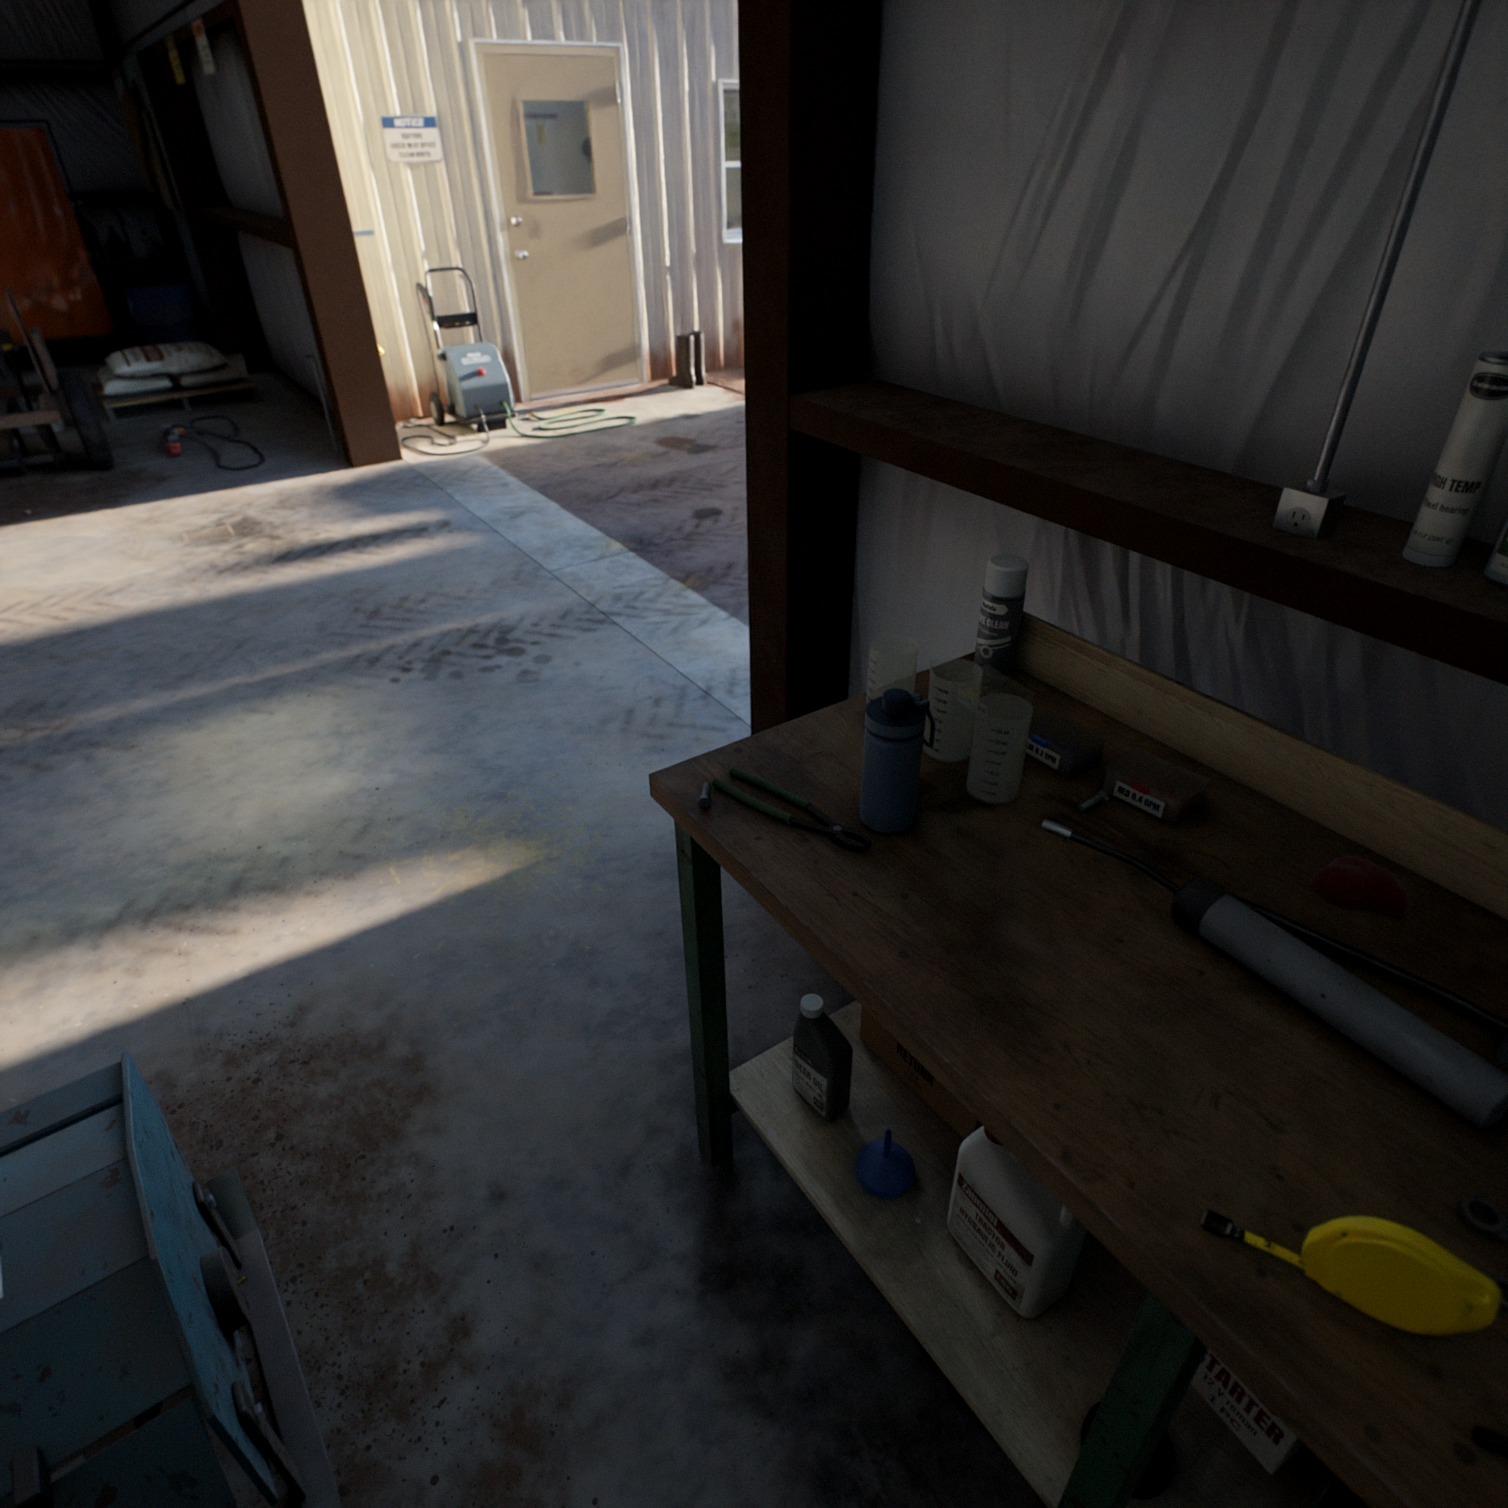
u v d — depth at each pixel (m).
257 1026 2.132
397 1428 1.466
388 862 2.605
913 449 1.679
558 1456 1.432
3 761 3.055
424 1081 2.002
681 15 6.420
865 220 1.841
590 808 2.800
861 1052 1.829
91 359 8.606
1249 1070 0.924
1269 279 1.293
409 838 2.693
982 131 1.581
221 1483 1.110
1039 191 1.527
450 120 5.951
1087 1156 0.849
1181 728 1.375
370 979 2.245
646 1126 1.904
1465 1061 0.865
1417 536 1.147
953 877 1.167
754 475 2.118
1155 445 1.546
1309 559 1.171
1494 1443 0.653
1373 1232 0.694
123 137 9.776
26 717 3.286
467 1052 2.063
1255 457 1.412
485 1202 1.774
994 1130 0.907
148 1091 1.545
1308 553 1.187
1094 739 1.348
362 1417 1.479
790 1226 1.727
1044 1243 1.302
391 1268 1.673
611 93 6.390
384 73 5.651
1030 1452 1.275
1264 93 1.224
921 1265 1.486
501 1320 1.597
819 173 1.742
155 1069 2.037
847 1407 1.481
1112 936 1.079
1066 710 1.495
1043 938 1.077
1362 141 1.154
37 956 2.324
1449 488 1.101
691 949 1.523
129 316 9.198
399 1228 1.734
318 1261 1.685
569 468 5.625
